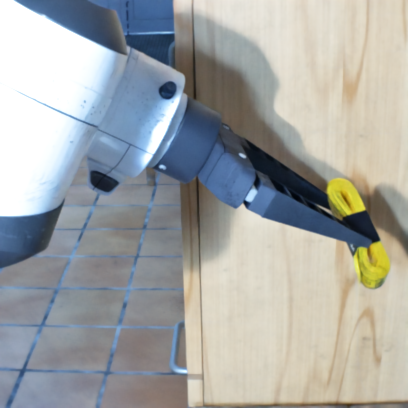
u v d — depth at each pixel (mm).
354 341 836
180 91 540
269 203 532
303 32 707
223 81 729
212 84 731
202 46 717
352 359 846
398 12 694
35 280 2765
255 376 860
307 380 859
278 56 717
